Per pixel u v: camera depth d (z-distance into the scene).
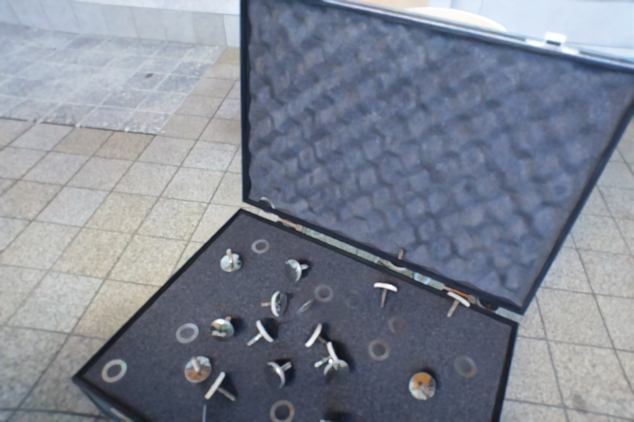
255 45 0.562
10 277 0.695
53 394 0.563
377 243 0.631
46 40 1.383
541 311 0.692
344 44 0.508
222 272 0.600
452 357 0.521
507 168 0.493
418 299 0.581
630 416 0.576
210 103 1.128
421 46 0.478
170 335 0.527
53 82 1.182
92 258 0.731
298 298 0.573
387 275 0.609
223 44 1.397
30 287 0.682
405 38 0.474
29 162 0.915
